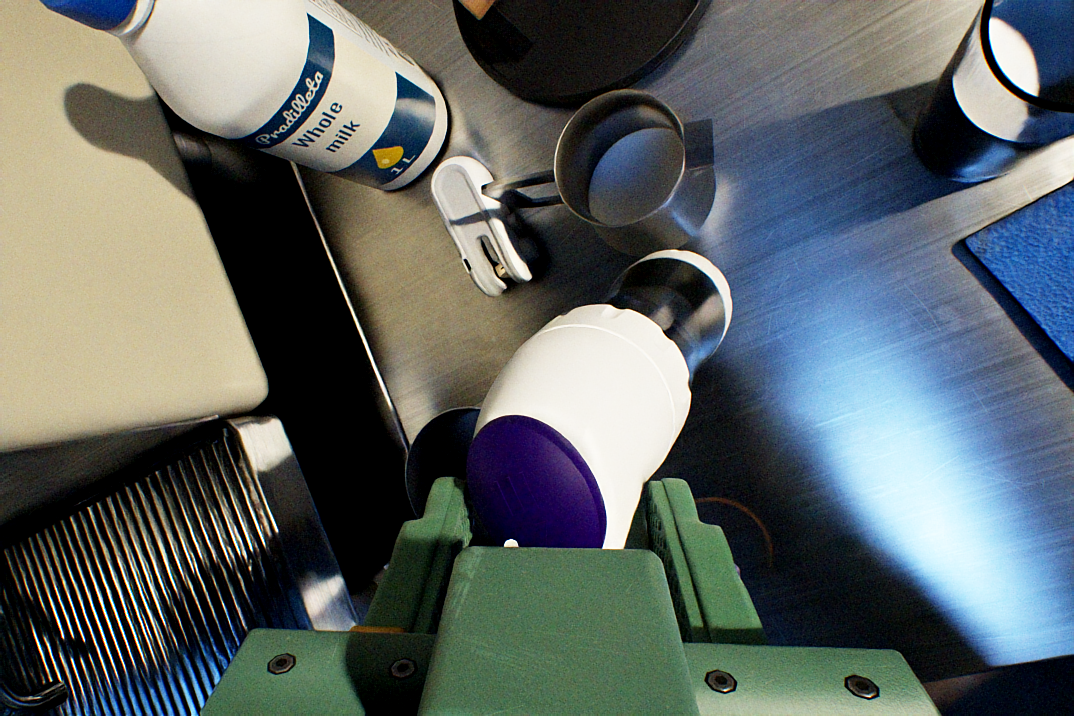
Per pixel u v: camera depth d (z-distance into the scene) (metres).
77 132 0.380
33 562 0.499
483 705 0.073
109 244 0.369
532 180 0.347
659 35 0.385
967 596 0.358
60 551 0.484
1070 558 0.338
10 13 0.372
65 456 0.342
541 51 0.414
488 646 0.081
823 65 0.362
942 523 0.360
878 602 0.376
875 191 0.358
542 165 0.431
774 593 0.398
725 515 0.406
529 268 0.419
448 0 0.446
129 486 0.448
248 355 0.430
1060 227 0.320
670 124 0.332
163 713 0.457
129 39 0.283
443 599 0.149
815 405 0.380
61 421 0.311
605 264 0.421
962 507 0.355
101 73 0.415
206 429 0.418
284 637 0.116
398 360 0.489
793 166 0.372
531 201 0.400
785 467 0.389
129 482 0.447
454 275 0.464
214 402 0.396
